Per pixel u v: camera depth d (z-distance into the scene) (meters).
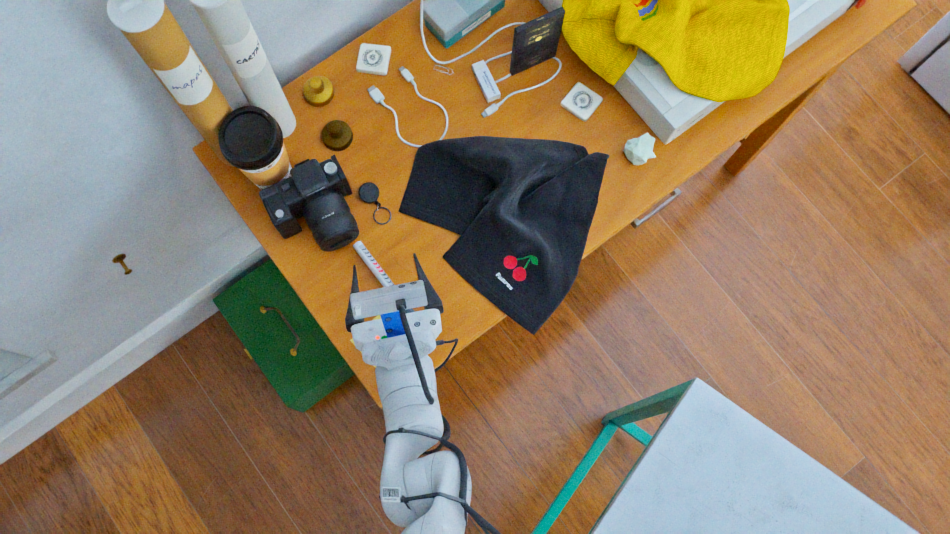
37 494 1.876
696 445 1.155
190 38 1.102
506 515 1.869
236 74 1.074
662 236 2.030
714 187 2.062
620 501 1.136
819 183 2.066
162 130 1.237
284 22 1.210
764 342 1.967
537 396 1.934
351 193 1.250
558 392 1.937
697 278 2.005
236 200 1.250
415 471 0.914
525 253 1.214
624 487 1.141
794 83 1.300
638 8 1.220
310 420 1.919
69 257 1.365
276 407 1.926
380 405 1.176
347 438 1.909
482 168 1.223
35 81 0.982
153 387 1.936
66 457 1.897
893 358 1.959
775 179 2.068
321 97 1.274
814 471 1.147
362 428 1.915
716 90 1.213
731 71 1.221
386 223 1.241
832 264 2.015
